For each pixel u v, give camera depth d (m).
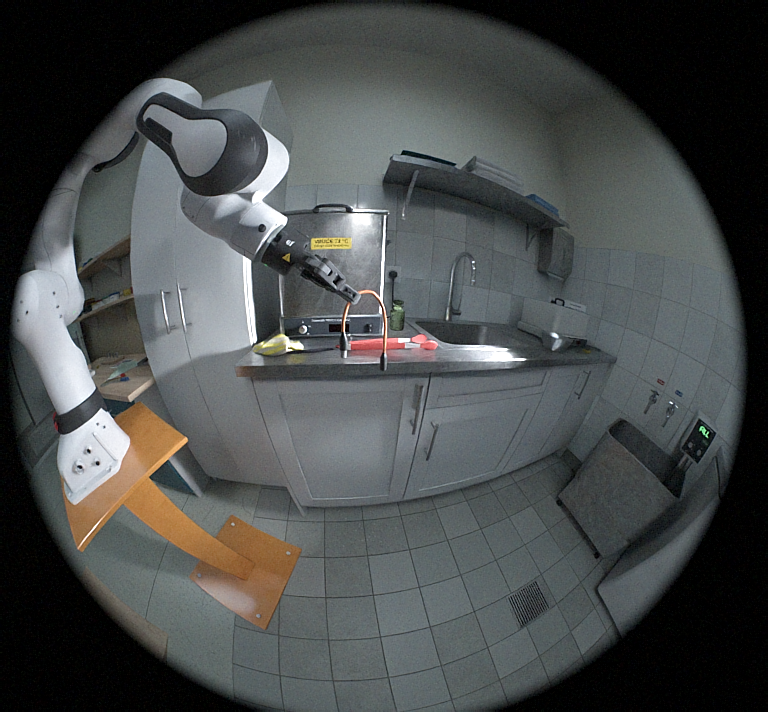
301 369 0.442
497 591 0.410
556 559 0.443
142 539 0.317
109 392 0.381
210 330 0.535
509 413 0.693
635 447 0.470
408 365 0.477
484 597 0.401
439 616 0.361
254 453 0.777
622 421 0.587
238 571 0.401
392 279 0.916
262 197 0.209
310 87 0.367
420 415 0.600
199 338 0.536
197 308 0.494
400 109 0.518
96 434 0.111
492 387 0.615
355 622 0.351
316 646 0.225
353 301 0.335
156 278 0.406
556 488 0.853
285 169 0.184
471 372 0.564
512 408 0.672
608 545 0.292
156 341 0.494
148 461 0.188
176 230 0.362
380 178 0.727
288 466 0.625
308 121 0.506
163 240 0.359
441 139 0.628
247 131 0.077
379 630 0.321
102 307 0.449
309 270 0.265
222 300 0.506
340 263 0.544
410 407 0.581
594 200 0.558
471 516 0.821
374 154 0.659
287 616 0.327
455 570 0.557
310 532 0.737
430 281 0.990
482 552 0.616
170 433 0.266
